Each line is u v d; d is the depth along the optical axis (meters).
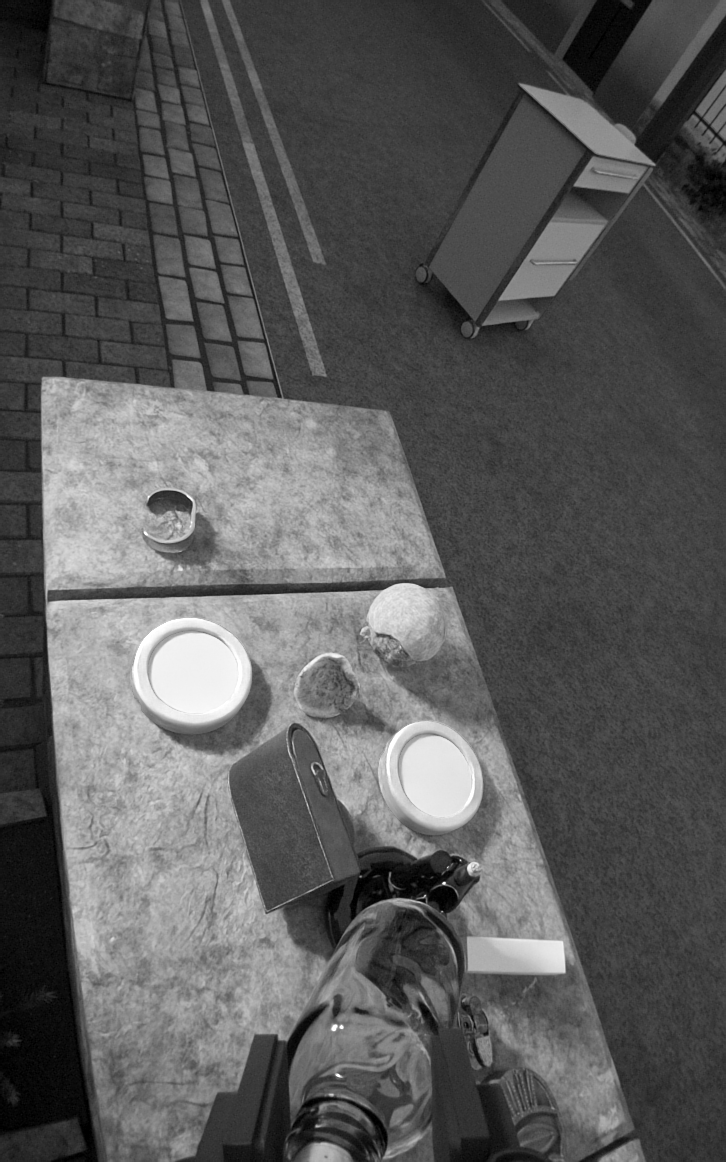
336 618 0.669
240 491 0.701
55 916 1.152
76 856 0.474
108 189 2.417
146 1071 0.418
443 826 0.577
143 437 0.687
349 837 0.490
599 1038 0.551
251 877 0.512
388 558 0.739
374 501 0.774
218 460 0.710
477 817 0.617
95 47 2.592
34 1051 1.030
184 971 0.460
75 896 0.463
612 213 2.579
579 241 2.619
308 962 0.496
